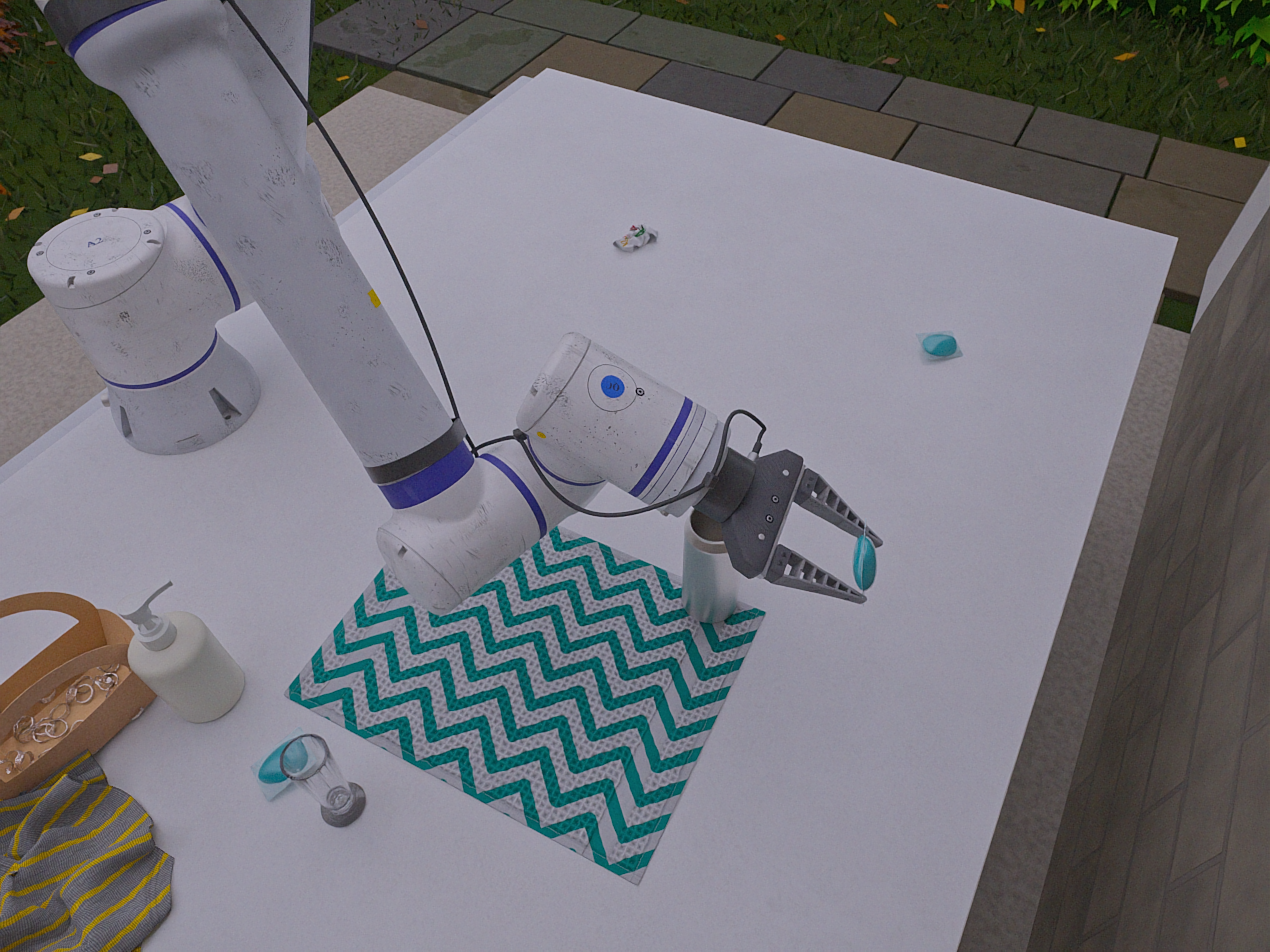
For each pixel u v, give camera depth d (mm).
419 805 906
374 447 739
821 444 1210
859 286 1425
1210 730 1081
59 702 985
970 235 1505
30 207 3160
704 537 1001
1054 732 1689
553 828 886
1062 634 1823
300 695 984
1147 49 3687
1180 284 2718
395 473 746
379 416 727
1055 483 1158
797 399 1265
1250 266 2004
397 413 731
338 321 698
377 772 929
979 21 3971
